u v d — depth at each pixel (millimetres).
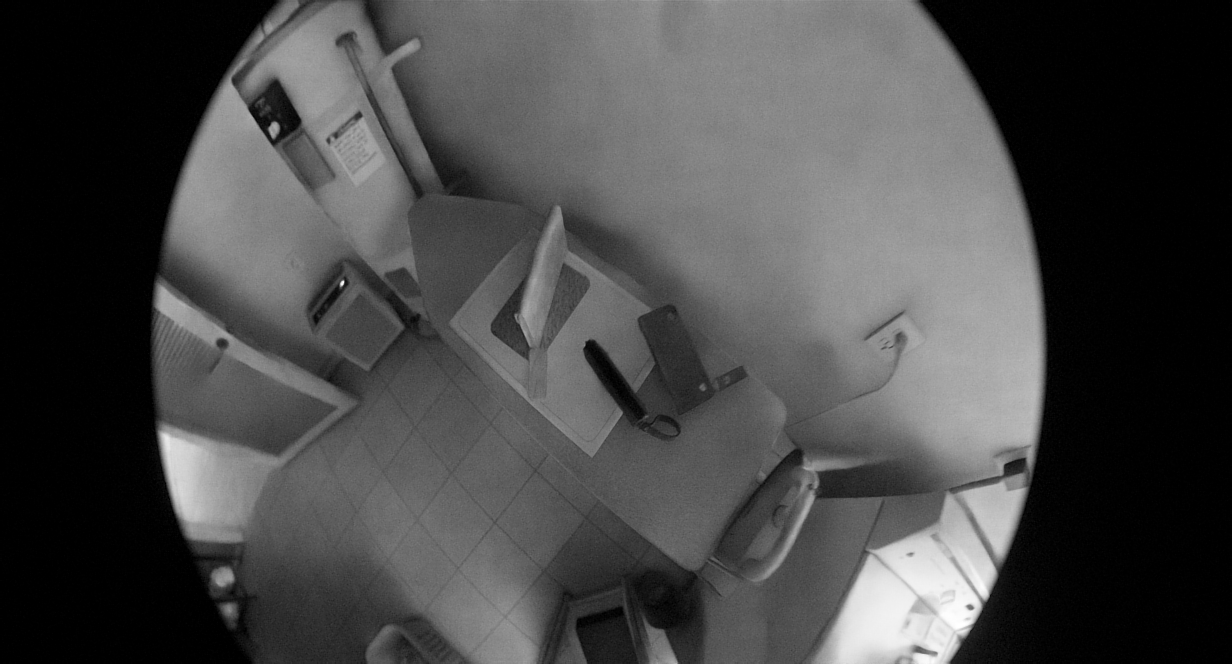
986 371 253
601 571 1268
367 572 1205
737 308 706
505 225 770
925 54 122
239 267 756
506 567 1267
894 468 589
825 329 537
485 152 965
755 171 429
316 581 1139
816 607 513
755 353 772
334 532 1258
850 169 306
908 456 523
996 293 193
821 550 643
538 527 1332
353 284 1187
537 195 964
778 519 488
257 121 379
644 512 560
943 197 211
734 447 595
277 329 1086
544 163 806
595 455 595
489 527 1327
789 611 588
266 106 364
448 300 703
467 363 655
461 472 1406
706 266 684
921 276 304
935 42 101
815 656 403
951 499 329
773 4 216
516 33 485
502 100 694
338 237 1209
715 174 490
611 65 444
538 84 580
